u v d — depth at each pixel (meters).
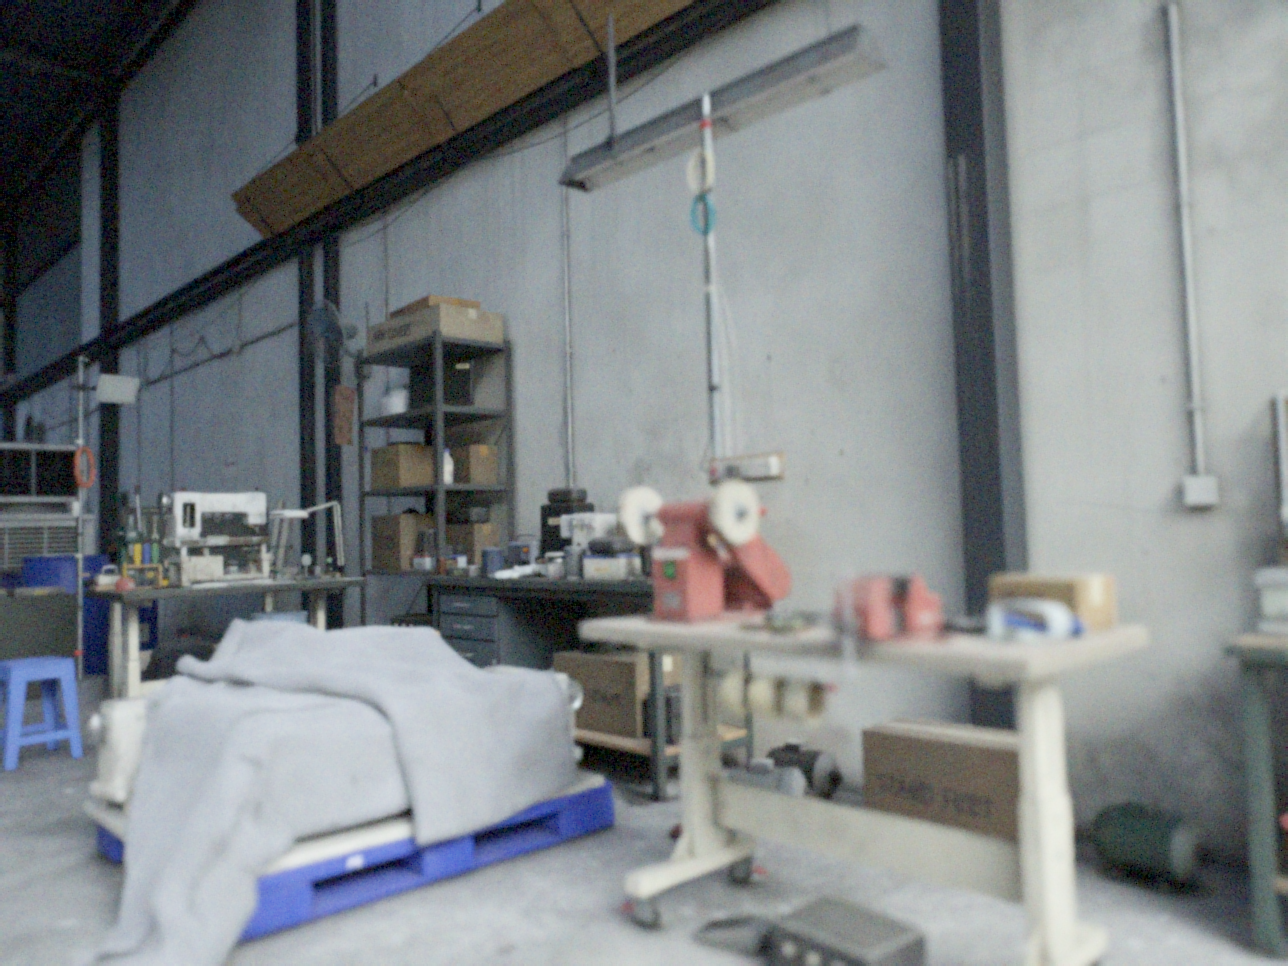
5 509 7.923
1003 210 3.176
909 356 3.480
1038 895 1.878
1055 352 3.099
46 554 7.875
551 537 4.612
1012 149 3.214
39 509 8.056
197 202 8.781
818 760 3.386
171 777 2.678
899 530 3.498
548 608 4.502
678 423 4.315
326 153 6.110
